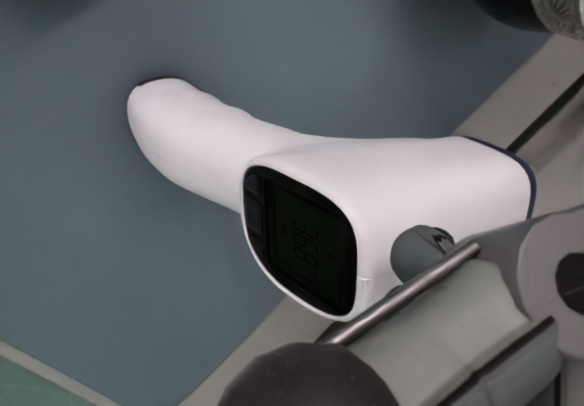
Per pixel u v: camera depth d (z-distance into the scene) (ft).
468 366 0.196
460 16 1.071
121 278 0.914
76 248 0.852
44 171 0.780
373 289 0.473
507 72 1.209
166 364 1.042
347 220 0.455
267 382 0.181
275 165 0.500
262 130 0.620
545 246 0.213
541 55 1.260
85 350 0.936
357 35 0.963
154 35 0.782
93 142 0.798
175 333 1.022
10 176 0.760
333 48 0.948
